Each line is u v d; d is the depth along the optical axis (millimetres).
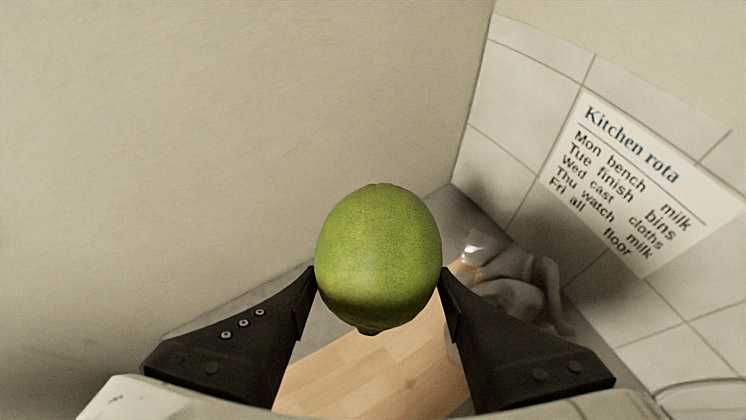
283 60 195
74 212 152
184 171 208
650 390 230
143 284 251
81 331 221
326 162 307
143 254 228
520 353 61
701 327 162
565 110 251
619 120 195
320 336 342
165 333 331
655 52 139
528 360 57
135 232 208
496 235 440
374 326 107
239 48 166
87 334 230
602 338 302
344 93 254
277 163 268
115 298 233
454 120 392
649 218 199
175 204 222
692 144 138
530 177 347
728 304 135
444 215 469
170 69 145
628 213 223
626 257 239
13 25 66
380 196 109
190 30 135
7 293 135
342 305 105
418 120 346
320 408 277
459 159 468
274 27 169
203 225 260
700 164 137
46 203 131
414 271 99
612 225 248
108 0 90
